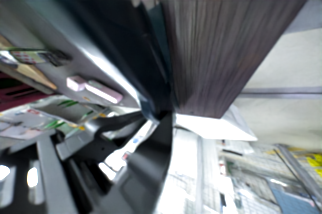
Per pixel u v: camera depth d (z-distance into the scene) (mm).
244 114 811
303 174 783
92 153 54
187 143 1382
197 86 110
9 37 171
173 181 1010
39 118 1516
